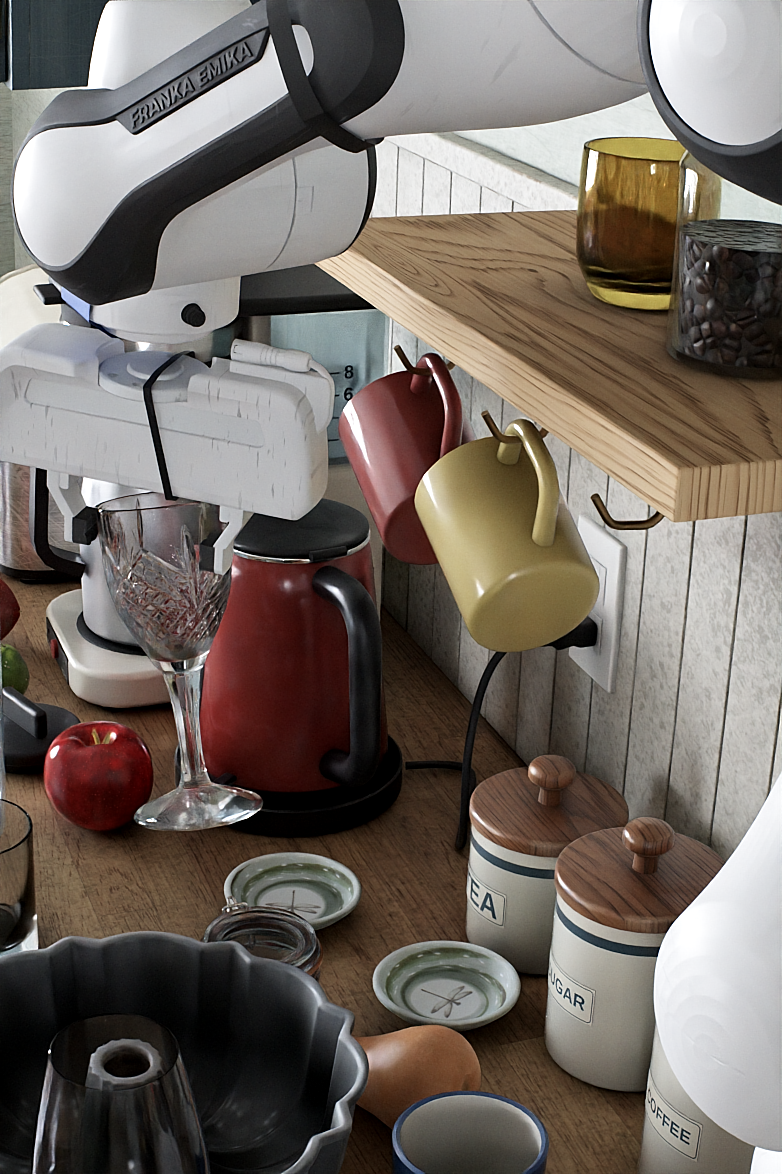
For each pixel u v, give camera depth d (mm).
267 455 1023
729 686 1213
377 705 1352
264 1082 1111
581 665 1409
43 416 1052
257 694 1402
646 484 811
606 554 1349
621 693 1362
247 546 1376
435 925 1320
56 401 1049
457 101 727
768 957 609
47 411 1050
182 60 775
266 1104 1105
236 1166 1063
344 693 1415
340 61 718
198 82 768
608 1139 1105
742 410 861
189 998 1125
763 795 1184
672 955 644
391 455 1154
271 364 1017
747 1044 609
